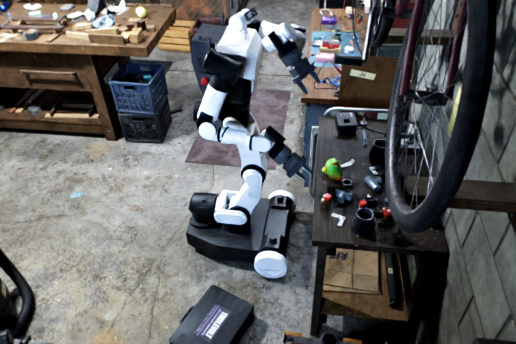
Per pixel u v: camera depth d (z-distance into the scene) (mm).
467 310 1580
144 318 2509
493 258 1392
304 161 1984
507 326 1267
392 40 1914
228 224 2798
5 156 3658
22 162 3593
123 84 3404
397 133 1273
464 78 735
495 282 1355
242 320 2356
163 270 2754
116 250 2884
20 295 2645
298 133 3810
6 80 3546
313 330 2371
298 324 2458
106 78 4603
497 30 1474
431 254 1816
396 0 1550
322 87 2880
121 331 2453
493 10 726
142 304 2577
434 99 1005
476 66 716
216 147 3683
